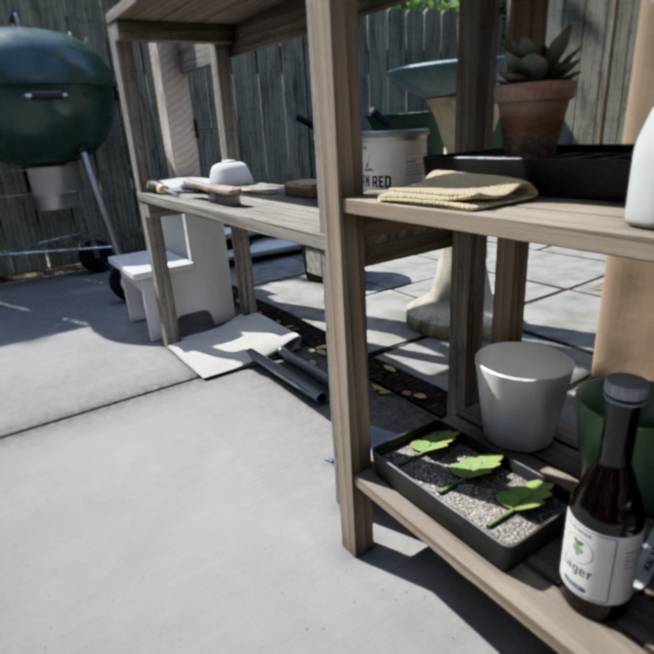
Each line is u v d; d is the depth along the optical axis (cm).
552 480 67.2
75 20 228.6
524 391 67.8
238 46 136.8
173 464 99.6
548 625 48.2
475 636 63.0
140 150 135.1
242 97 277.7
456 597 68.3
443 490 61.8
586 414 59.9
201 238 159.6
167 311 150.3
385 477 67.8
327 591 70.4
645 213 33.5
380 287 197.5
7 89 166.1
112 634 66.2
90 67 179.9
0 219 234.1
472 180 51.1
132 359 148.1
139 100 131.8
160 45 166.3
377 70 318.6
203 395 125.2
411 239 81.1
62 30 227.0
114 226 259.6
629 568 45.9
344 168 56.9
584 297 173.4
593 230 35.3
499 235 41.6
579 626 48.0
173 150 177.1
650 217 33.3
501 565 53.7
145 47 246.5
